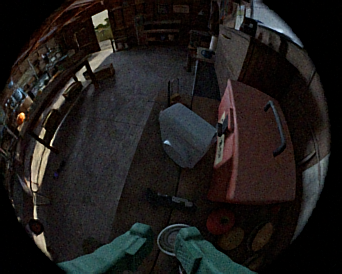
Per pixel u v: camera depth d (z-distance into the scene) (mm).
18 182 480
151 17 2351
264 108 214
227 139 235
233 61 360
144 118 1516
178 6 1812
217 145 308
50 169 1160
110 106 1687
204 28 2389
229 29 314
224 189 172
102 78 2166
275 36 171
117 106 1672
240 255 134
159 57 2566
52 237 538
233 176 154
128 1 1640
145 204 256
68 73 1125
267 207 203
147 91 1802
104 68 1988
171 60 2426
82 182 1098
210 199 234
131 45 3485
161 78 1987
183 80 1929
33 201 566
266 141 174
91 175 1148
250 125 196
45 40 1418
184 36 2886
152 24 2362
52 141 1429
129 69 2297
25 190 463
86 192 1039
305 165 131
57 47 2409
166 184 281
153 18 2338
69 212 873
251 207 219
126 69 2315
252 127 193
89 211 923
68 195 993
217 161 267
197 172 292
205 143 188
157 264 159
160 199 249
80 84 1674
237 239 152
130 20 2471
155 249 188
